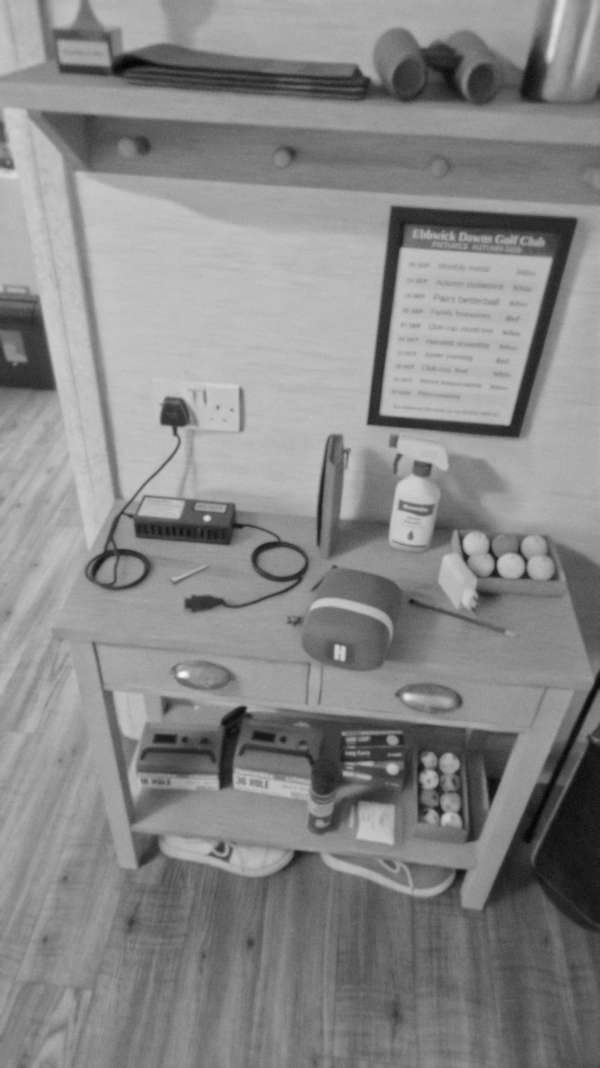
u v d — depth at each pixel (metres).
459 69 0.774
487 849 1.369
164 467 1.300
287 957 1.430
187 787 1.503
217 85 0.781
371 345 1.119
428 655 1.062
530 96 0.808
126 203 1.024
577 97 0.793
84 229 1.052
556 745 1.671
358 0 0.858
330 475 1.115
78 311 1.115
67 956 1.418
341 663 1.017
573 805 1.273
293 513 1.337
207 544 1.240
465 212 0.976
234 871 1.548
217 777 1.479
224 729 1.542
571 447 1.197
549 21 0.763
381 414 1.182
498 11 0.852
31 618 2.115
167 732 1.526
